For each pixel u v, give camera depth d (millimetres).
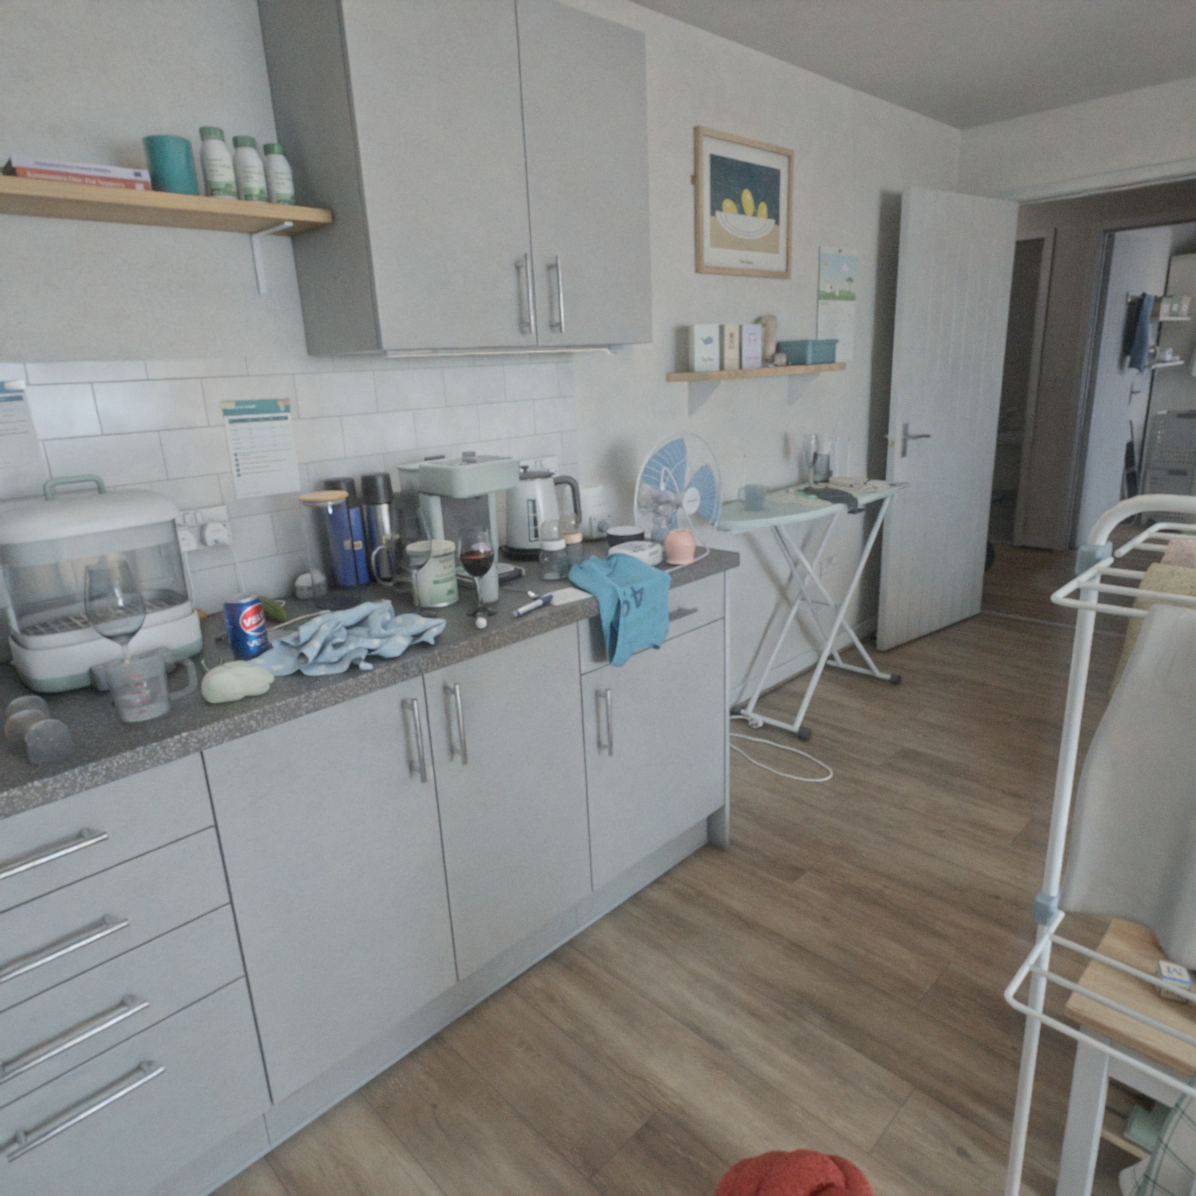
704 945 1998
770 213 2933
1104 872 711
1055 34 2733
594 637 1824
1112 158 3502
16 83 1401
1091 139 3539
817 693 3436
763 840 2417
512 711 1685
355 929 1500
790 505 2893
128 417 1596
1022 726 3061
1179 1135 812
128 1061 1245
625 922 2092
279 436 1811
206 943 1300
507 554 2139
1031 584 4839
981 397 3923
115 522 1347
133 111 1526
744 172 2791
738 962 1938
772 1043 1707
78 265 1506
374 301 1591
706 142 2631
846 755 2901
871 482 3110
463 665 1573
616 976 1911
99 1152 1238
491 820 1696
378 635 1468
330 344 1751
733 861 2324
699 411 2858
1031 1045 1023
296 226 1645
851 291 3424
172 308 1627
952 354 3701
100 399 1558
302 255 1748
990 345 3878
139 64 1520
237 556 1792
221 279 1682
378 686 1401
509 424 2262
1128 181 3473
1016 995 1805
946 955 1931
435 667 1480
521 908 1806
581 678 1818
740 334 2777
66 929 1151
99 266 1529
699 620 2097
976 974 1870
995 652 3803
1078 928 2002
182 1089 1314
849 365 3532
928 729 3070
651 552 1972
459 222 1682
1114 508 822
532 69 1745
